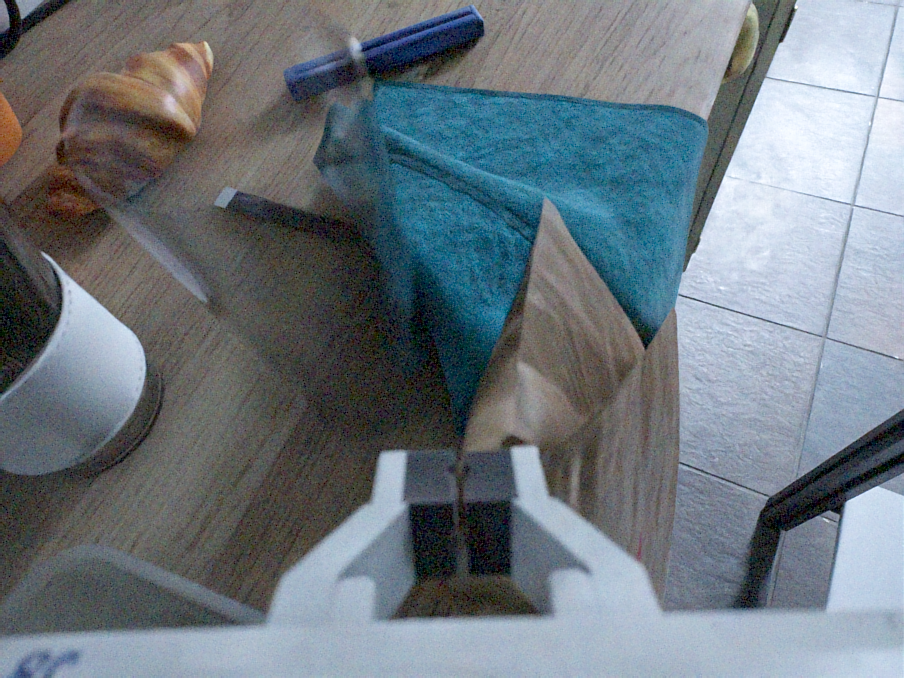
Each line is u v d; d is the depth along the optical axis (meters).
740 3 0.342
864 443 0.734
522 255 0.244
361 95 0.342
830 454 1.086
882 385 1.134
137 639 0.072
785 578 1.001
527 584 0.106
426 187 0.252
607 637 0.069
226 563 0.226
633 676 0.064
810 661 0.065
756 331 1.214
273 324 0.275
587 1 0.359
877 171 1.365
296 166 0.321
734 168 1.415
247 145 0.333
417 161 0.263
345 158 0.282
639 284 0.255
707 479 1.089
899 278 1.234
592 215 0.262
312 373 0.261
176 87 0.322
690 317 1.245
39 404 0.199
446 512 0.105
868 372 1.149
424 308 0.237
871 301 1.217
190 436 0.253
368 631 0.071
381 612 0.102
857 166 1.377
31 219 0.324
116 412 0.230
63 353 0.200
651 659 0.066
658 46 0.333
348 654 0.068
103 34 0.398
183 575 0.226
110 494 0.245
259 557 0.226
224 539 0.231
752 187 1.383
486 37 0.354
